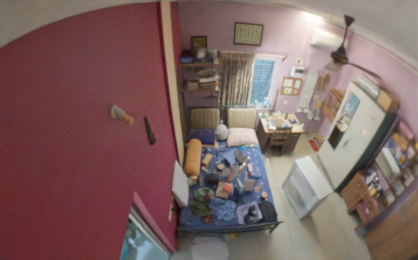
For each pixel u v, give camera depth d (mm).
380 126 1696
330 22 2357
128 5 750
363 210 1976
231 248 2240
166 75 1714
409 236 901
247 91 3347
